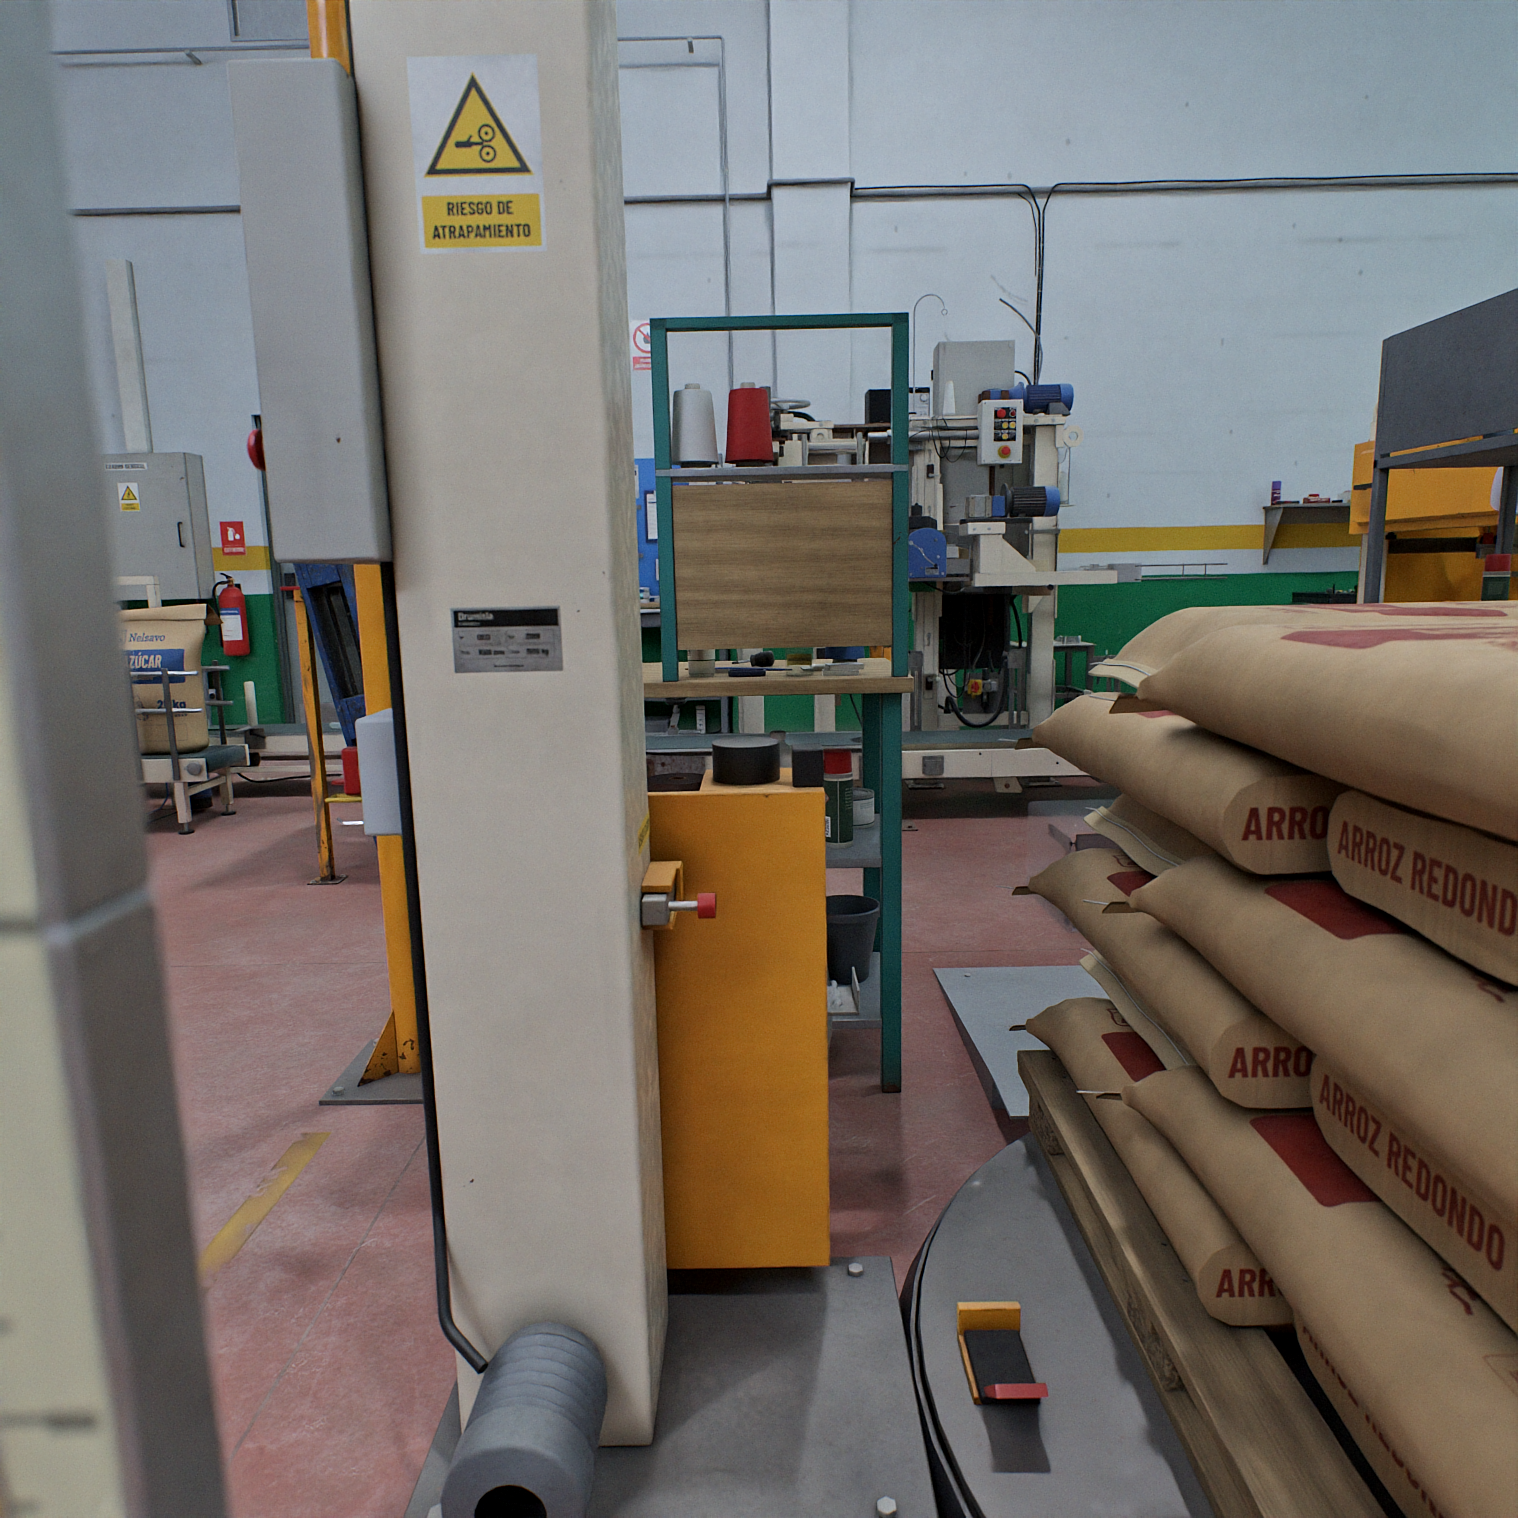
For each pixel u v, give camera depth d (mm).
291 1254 1730
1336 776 936
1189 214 6478
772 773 1414
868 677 2066
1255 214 6477
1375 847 976
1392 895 950
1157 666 1618
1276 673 1006
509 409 1046
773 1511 1156
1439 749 752
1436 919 888
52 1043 195
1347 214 6476
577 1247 1199
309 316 993
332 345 998
